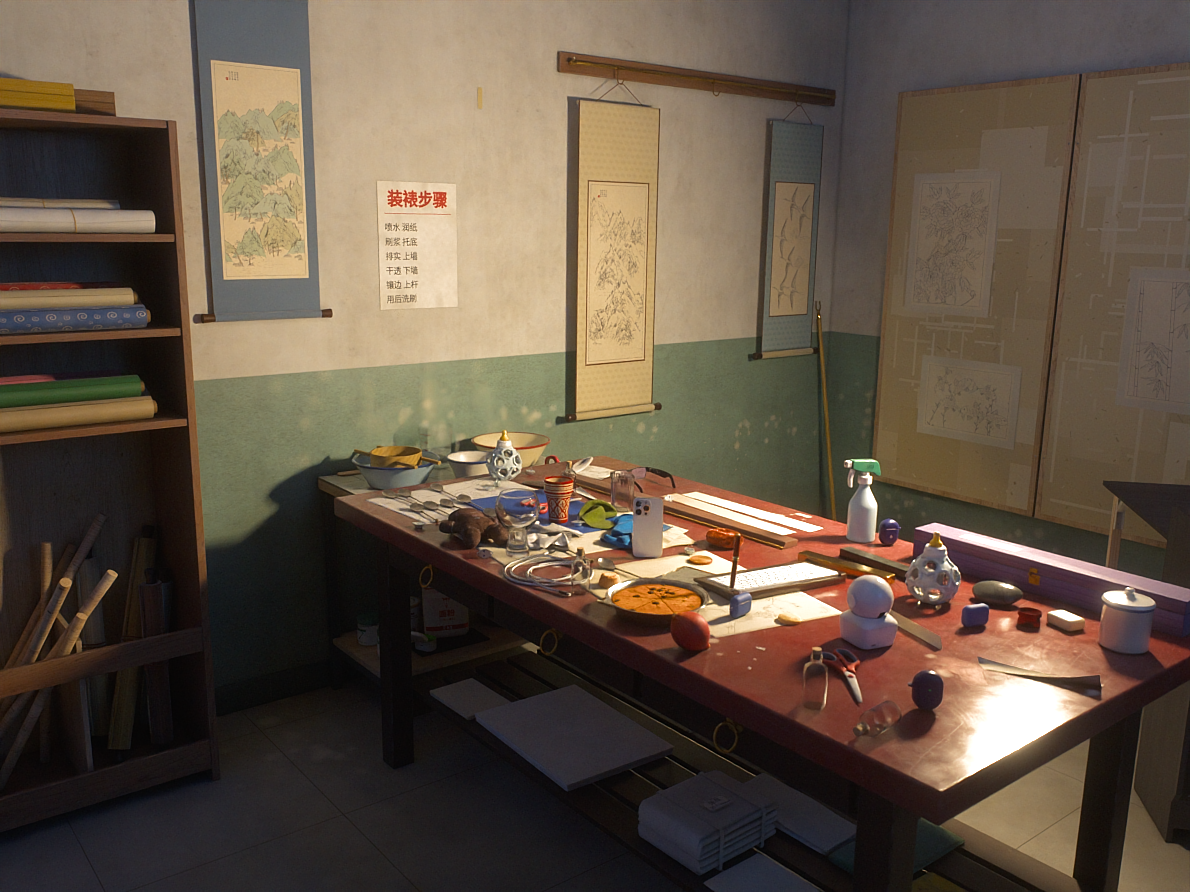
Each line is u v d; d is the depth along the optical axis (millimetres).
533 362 3921
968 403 4362
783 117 4520
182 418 2769
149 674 2950
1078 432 4009
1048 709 1733
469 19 3512
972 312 4297
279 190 3197
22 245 2785
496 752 2761
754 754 1855
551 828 2784
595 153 3856
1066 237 3955
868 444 4859
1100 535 4045
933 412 4499
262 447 3323
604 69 3869
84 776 2767
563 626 2162
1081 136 3865
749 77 4354
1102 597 1995
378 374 3531
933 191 4372
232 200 3115
